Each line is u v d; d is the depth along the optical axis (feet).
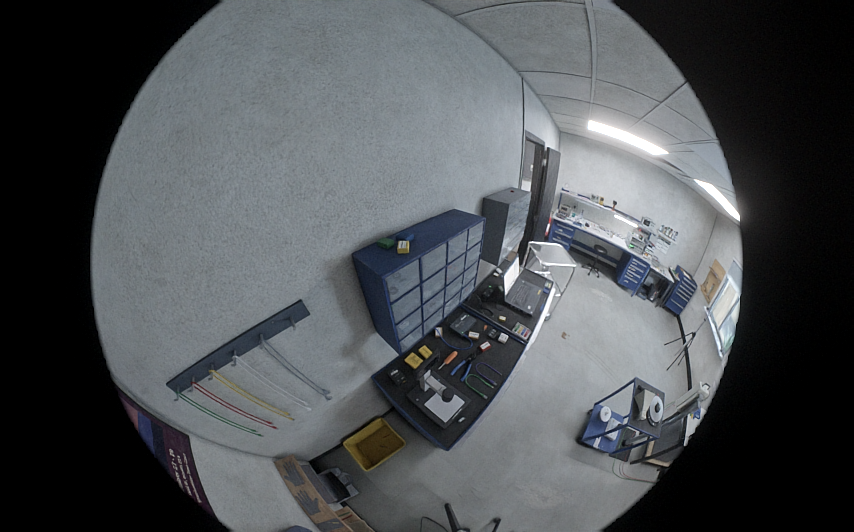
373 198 1.660
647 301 5.621
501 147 2.978
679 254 3.363
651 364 2.784
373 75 1.044
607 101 1.705
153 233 0.325
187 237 0.593
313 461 2.710
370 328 2.353
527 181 8.533
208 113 0.375
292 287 1.397
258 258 1.096
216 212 0.736
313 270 1.500
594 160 7.103
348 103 1.071
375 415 3.844
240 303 1.056
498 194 3.320
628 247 6.085
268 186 0.970
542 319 3.669
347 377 2.404
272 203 1.042
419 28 0.909
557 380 4.456
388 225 1.920
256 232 1.024
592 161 7.251
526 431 3.352
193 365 0.666
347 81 0.951
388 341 2.217
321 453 2.842
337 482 2.302
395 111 1.375
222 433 0.815
